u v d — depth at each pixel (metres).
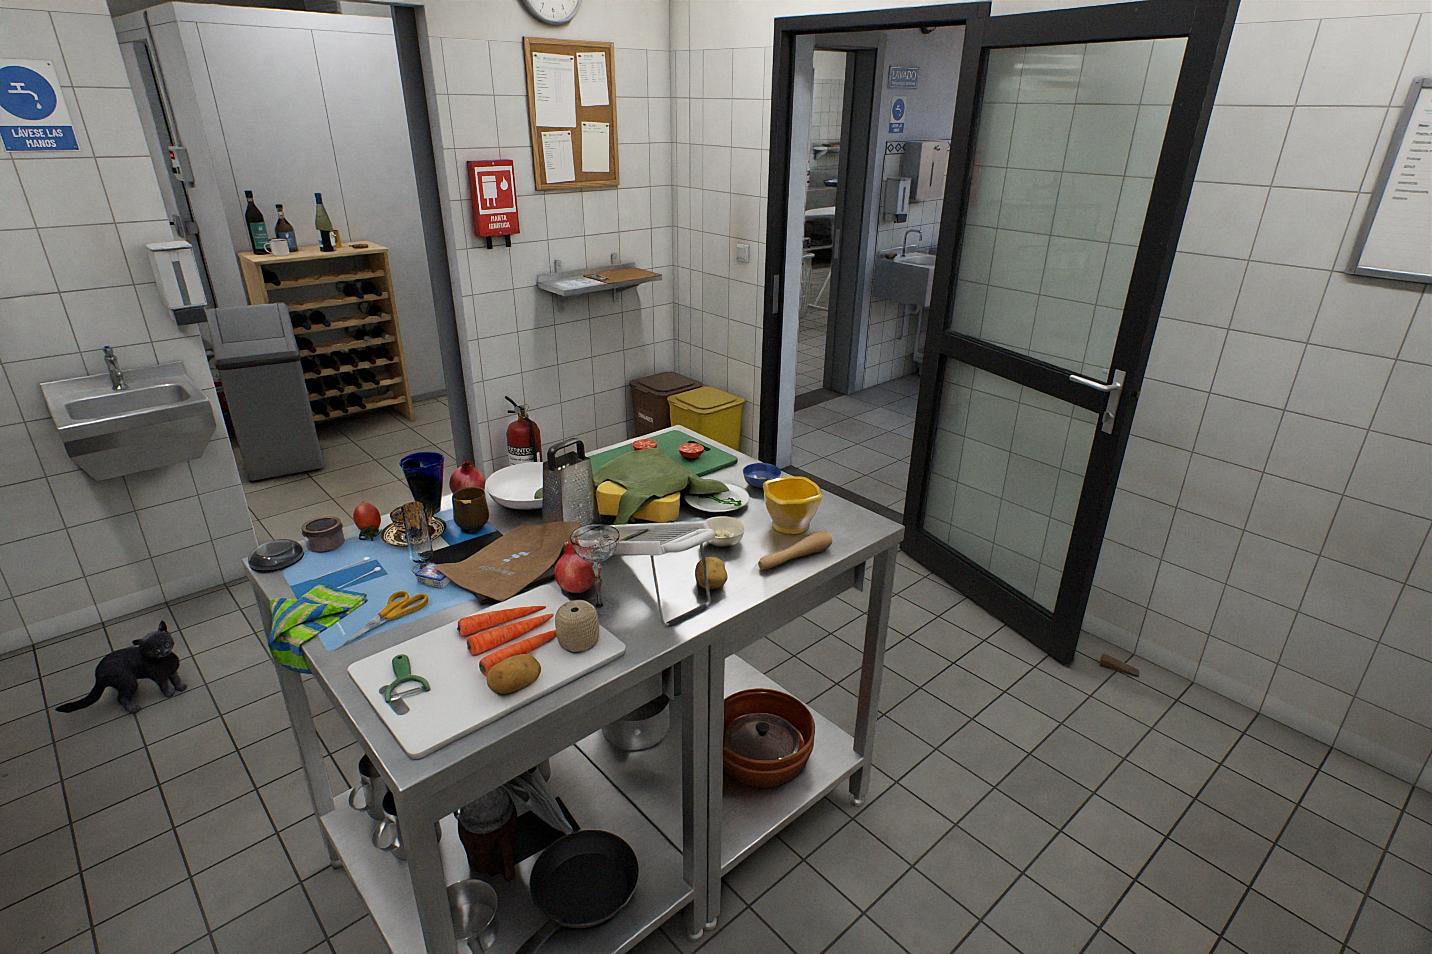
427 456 1.920
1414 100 1.962
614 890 1.805
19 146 2.445
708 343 4.211
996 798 2.304
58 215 2.557
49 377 2.672
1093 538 2.622
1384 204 2.058
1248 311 2.348
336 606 1.528
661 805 2.027
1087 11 2.300
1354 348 2.190
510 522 1.885
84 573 2.920
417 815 1.210
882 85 4.671
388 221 4.701
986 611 3.141
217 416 3.039
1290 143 2.170
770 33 3.353
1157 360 2.571
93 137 2.552
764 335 3.874
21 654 2.838
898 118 4.854
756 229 3.723
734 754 2.038
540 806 1.866
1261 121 2.203
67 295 2.634
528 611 1.525
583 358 4.060
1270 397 2.367
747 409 4.124
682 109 3.869
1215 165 2.309
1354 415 2.230
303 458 4.149
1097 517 2.593
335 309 4.663
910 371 5.838
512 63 3.344
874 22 2.979
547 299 3.813
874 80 4.599
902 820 2.229
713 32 3.586
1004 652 2.910
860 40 4.417
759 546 1.799
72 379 2.701
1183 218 2.207
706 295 4.116
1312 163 2.147
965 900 2.011
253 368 3.881
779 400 4.129
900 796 2.305
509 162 3.424
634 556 1.753
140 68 4.370
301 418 4.072
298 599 1.567
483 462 3.871
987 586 3.104
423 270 4.929
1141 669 2.836
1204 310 2.432
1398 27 1.958
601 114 3.675
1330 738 2.507
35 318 2.601
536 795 1.823
